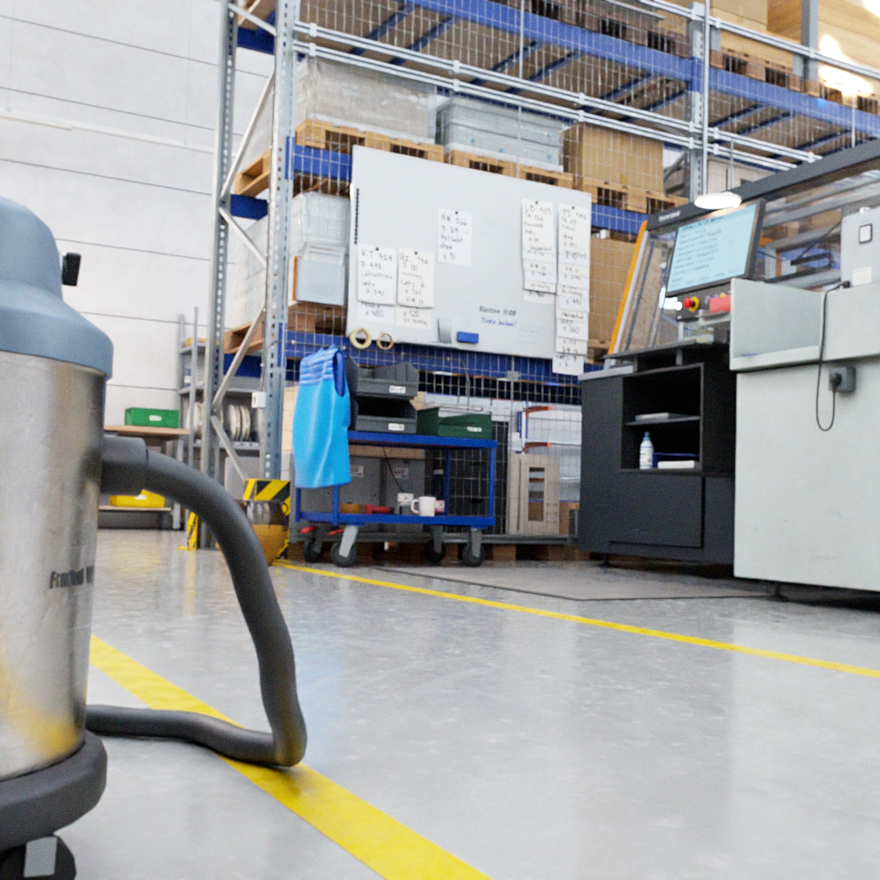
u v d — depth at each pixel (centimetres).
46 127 952.4
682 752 136.5
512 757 131.0
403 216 569.7
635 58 659.6
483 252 593.1
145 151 994.2
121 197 982.1
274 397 538.9
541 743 139.2
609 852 95.9
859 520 339.3
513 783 118.7
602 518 557.9
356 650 220.9
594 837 100.1
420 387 698.2
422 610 307.7
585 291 623.8
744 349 387.9
